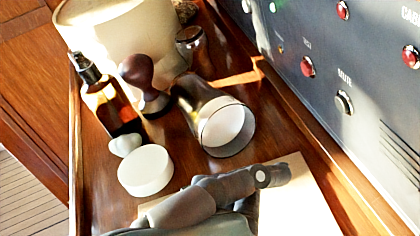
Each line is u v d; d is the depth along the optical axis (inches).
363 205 15.23
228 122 20.17
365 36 10.67
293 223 16.07
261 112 21.68
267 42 20.90
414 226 12.91
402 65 9.55
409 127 10.48
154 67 24.90
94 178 21.94
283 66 19.83
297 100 19.92
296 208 16.52
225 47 27.72
